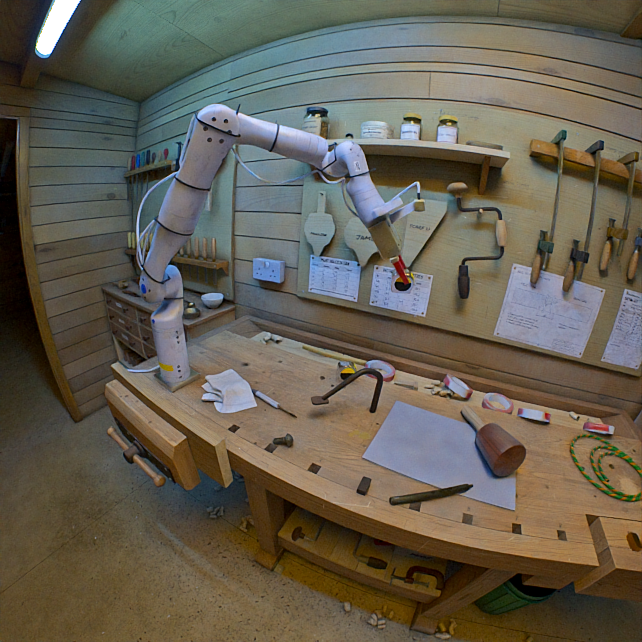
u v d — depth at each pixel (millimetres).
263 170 1048
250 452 534
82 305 1354
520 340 795
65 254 1177
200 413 626
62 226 1114
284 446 563
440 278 865
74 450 1147
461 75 631
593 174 537
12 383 1443
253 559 882
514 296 770
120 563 682
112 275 1528
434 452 560
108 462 1167
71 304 1278
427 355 981
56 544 623
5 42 408
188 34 718
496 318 816
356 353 1041
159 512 992
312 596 749
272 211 1087
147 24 599
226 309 1273
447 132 633
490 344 865
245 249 1204
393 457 547
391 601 728
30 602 380
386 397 767
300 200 1020
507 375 863
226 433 576
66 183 1056
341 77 794
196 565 793
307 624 631
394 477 499
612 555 236
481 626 566
